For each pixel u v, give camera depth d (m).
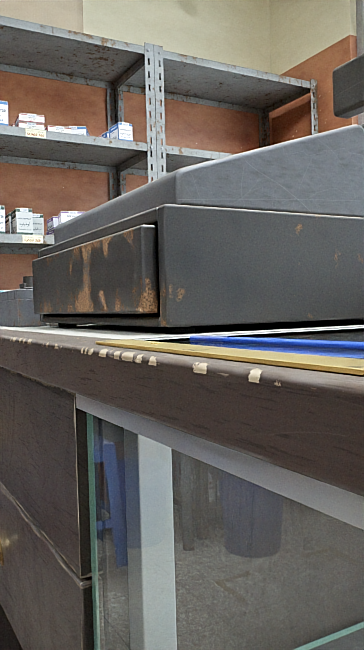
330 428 0.158
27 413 0.501
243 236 0.471
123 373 0.282
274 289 0.487
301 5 2.754
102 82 2.517
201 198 0.465
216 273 0.459
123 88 2.565
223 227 0.462
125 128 2.177
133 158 2.390
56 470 0.431
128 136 2.184
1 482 0.611
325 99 2.638
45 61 2.300
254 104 2.858
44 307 0.688
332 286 0.518
